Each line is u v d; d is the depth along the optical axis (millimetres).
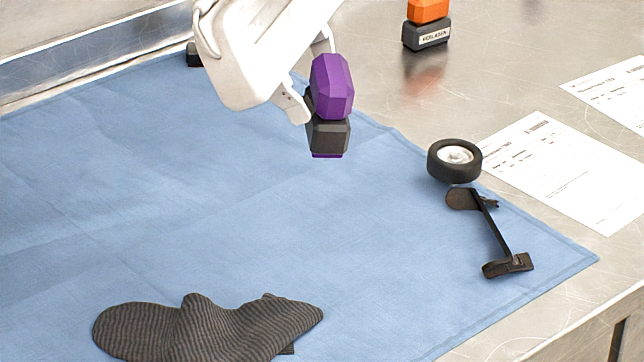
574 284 1390
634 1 1923
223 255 1404
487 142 1603
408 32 1764
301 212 1472
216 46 1052
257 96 1062
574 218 1484
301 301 1349
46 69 1644
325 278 1380
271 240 1429
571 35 1832
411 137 1607
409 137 1606
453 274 1394
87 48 1672
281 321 1293
